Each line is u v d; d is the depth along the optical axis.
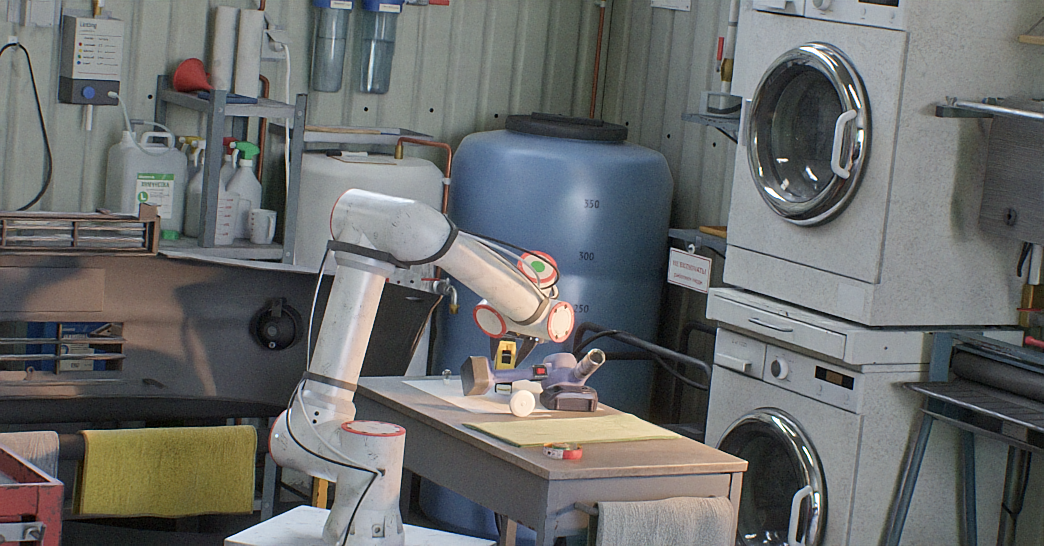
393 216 4.483
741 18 6.983
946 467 6.102
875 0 5.875
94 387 5.421
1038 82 6.041
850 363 5.888
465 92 7.581
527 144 7.162
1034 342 5.747
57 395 5.375
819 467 6.062
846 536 5.972
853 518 5.973
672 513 4.523
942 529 6.131
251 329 5.538
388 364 5.384
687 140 7.452
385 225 4.487
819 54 5.991
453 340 7.284
